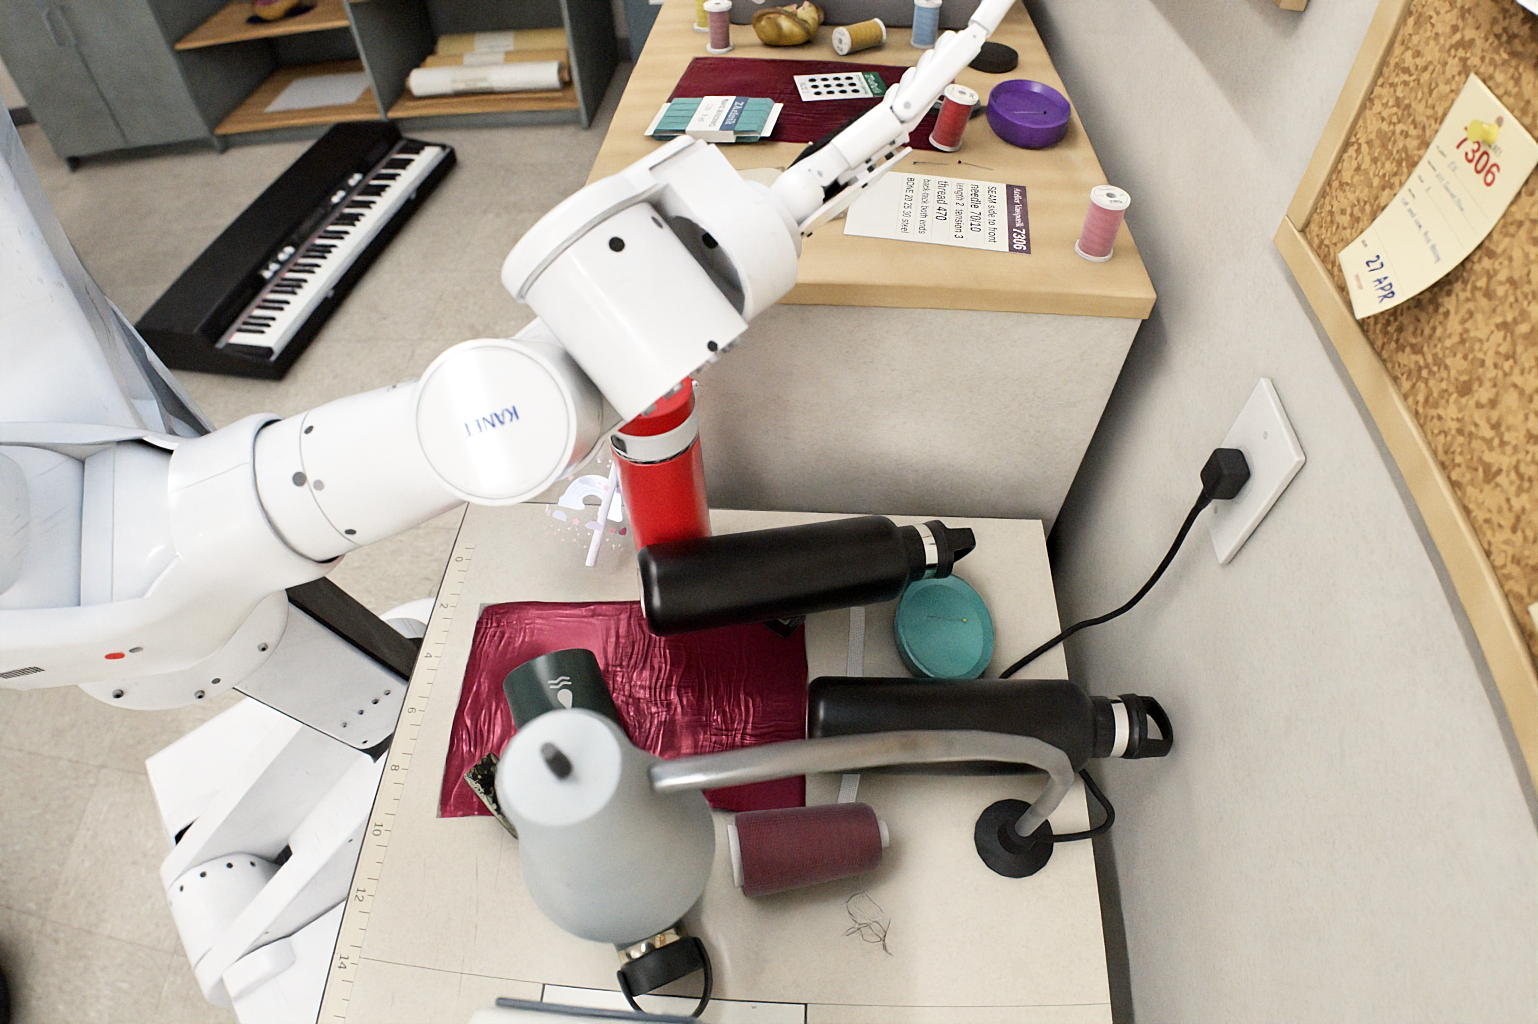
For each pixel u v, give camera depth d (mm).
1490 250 280
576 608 700
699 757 297
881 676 659
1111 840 704
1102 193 580
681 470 582
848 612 696
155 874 1227
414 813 588
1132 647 691
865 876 562
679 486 592
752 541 615
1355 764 376
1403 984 314
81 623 331
